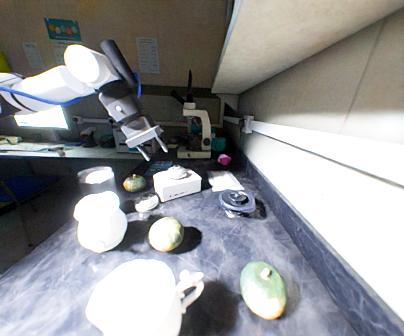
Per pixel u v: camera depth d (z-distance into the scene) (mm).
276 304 194
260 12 192
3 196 1101
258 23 216
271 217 421
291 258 302
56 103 357
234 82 628
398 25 179
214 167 785
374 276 196
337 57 260
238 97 999
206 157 910
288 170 395
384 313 170
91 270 262
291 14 193
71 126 1657
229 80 594
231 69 446
